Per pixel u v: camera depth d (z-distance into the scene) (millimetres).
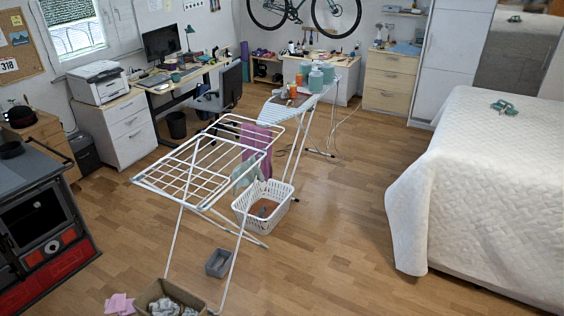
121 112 3465
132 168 3767
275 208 3136
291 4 4712
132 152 3717
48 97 3341
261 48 5618
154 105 4506
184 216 3130
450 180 2068
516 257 2083
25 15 2987
